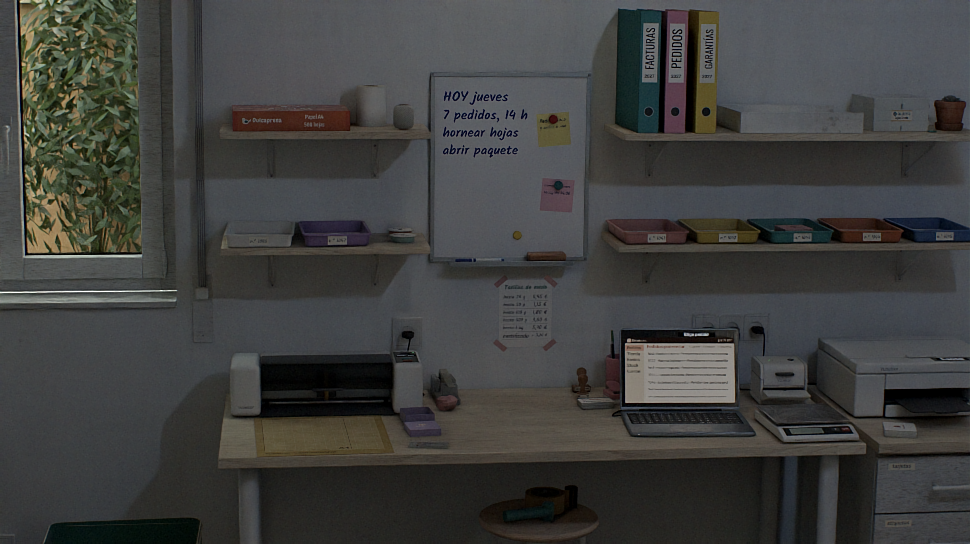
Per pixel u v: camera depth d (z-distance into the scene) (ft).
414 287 15.568
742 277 15.917
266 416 14.620
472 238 15.520
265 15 14.993
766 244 15.041
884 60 15.720
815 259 15.971
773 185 15.800
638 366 14.892
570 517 14.766
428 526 15.974
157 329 15.357
